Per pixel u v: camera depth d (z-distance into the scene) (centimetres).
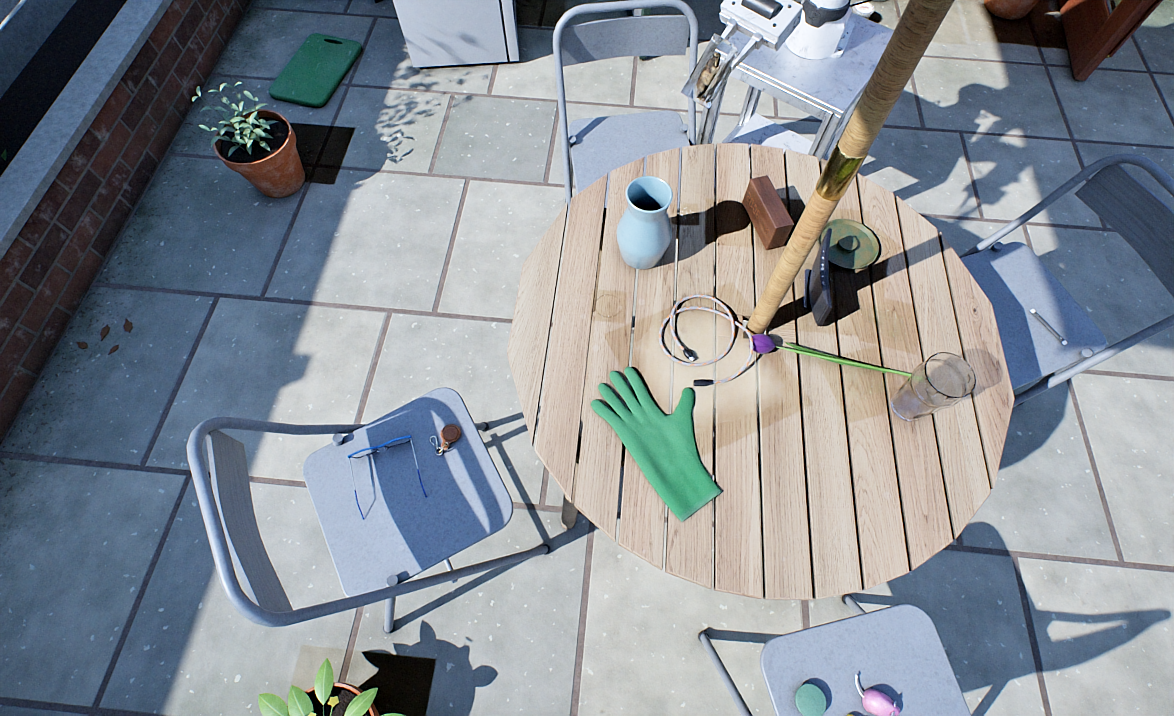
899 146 240.6
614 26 162.6
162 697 151.2
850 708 113.3
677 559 100.0
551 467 106.9
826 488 105.8
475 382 191.6
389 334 199.0
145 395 188.2
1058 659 157.6
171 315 201.3
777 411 112.3
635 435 108.9
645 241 116.9
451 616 160.5
